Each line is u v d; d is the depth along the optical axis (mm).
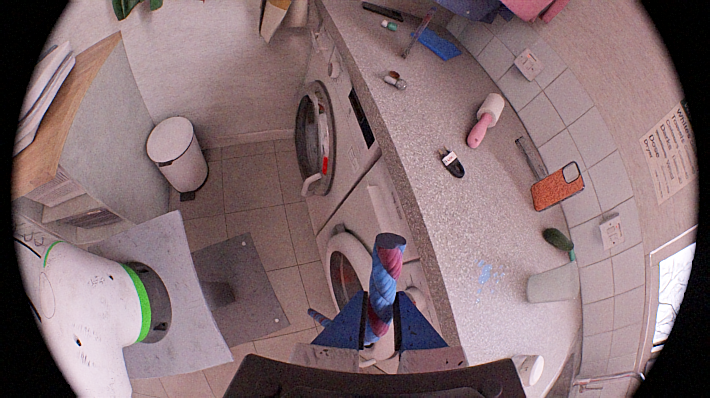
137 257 262
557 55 402
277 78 884
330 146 668
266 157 1237
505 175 424
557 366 272
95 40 198
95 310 79
